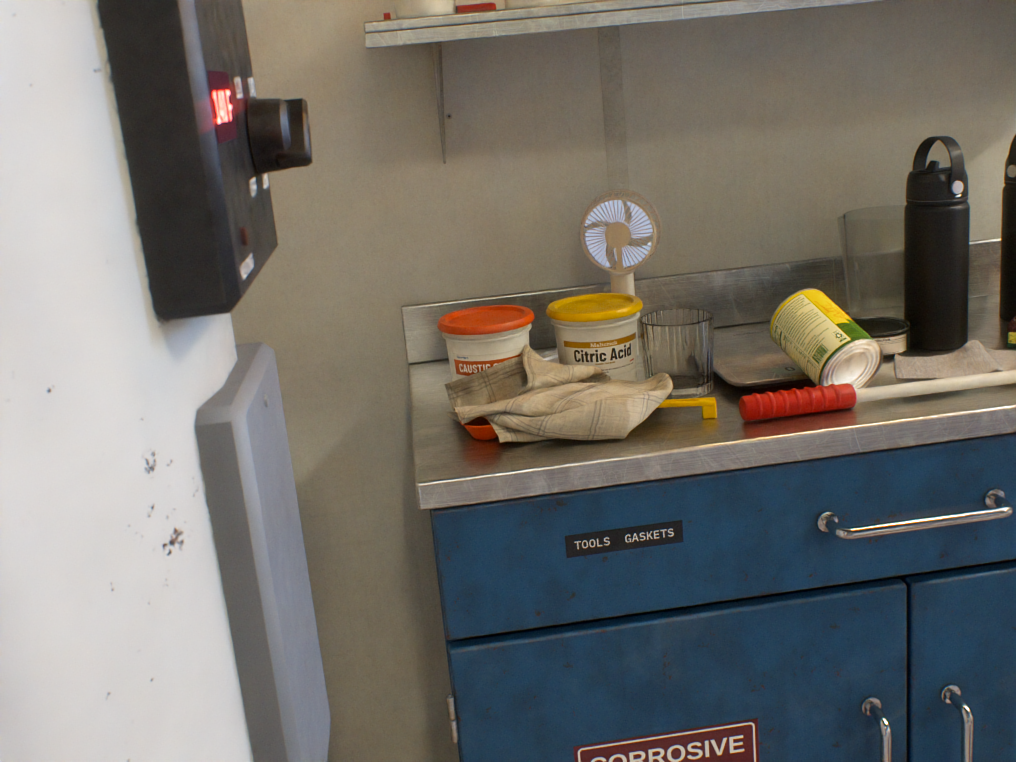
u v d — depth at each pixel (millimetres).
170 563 402
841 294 1500
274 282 1417
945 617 1137
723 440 1057
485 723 1102
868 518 1097
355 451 1486
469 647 1081
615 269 1355
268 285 1417
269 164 481
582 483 1042
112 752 372
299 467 1482
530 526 1055
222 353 466
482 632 1077
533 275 1456
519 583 1069
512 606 1074
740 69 1422
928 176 1242
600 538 1067
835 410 1112
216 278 395
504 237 1438
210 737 426
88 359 358
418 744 1609
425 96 1382
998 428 1081
